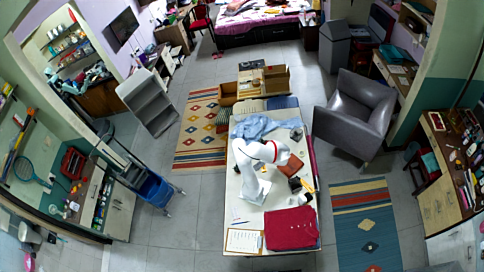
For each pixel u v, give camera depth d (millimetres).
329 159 2294
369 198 1936
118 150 3047
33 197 1238
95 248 2155
